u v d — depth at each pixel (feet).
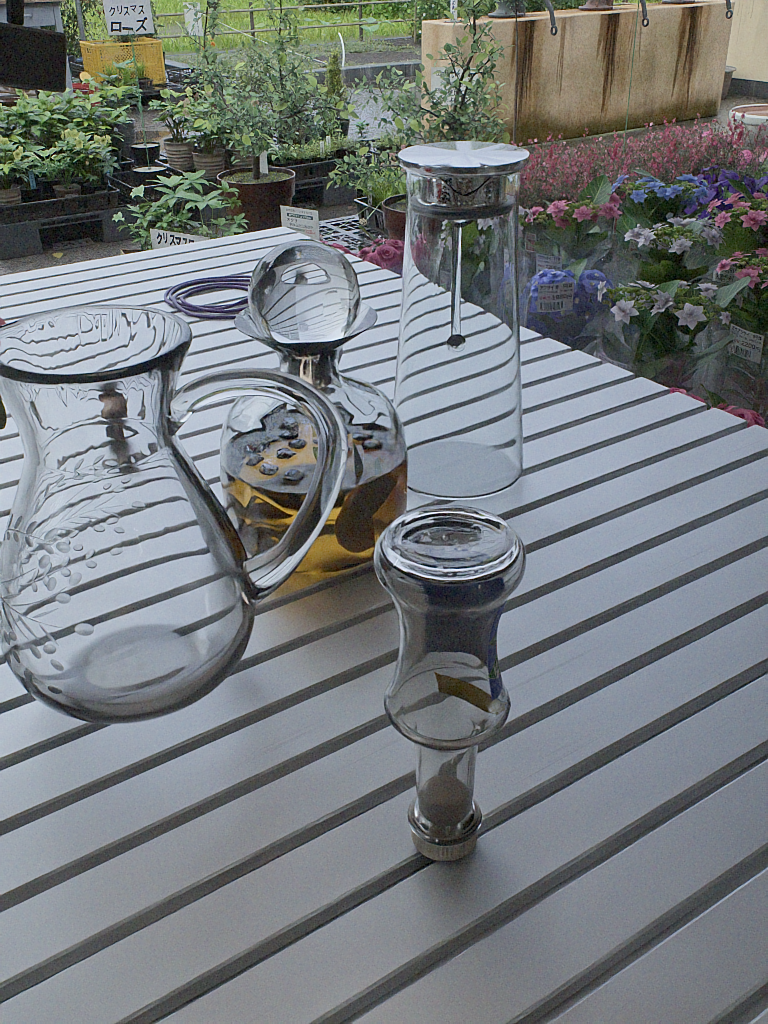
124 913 1.625
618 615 2.348
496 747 1.936
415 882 1.667
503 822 1.826
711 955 1.544
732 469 2.954
